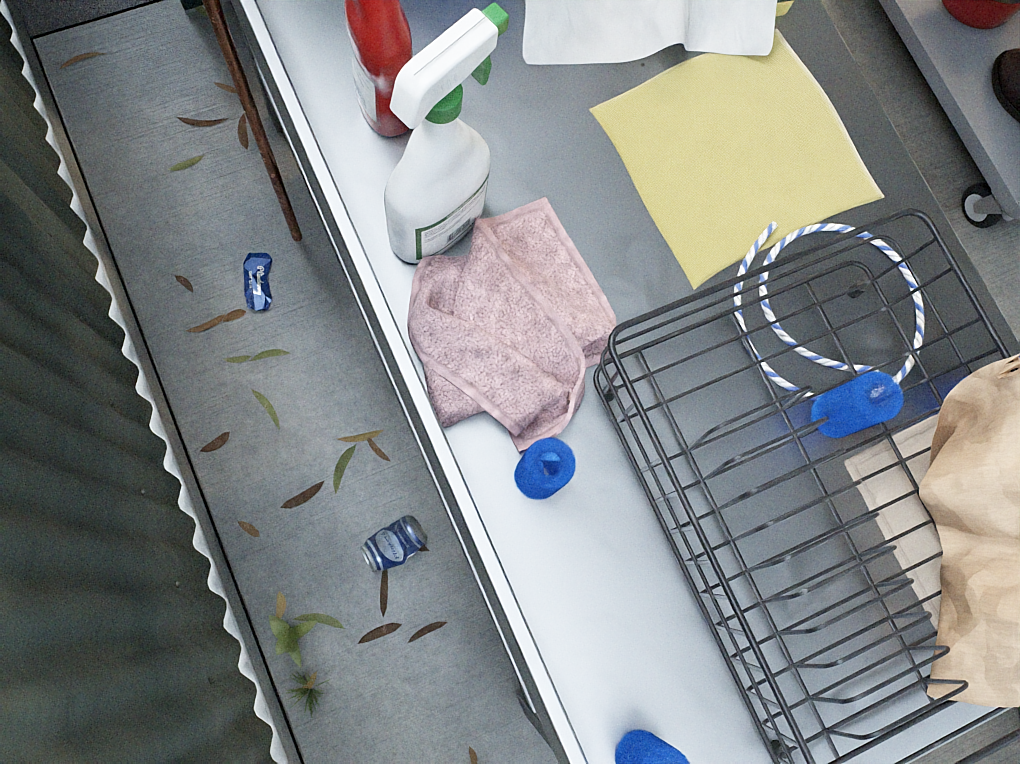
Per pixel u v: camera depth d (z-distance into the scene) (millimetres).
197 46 1793
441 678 1542
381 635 1548
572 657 739
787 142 877
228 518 1575
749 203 856
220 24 1060
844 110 893
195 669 1144
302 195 1736
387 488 1613
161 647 1057
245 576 1553
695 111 875
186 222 1701
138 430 1339
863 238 855
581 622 746
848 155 879
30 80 1634
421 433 740
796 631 695
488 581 679
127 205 1698
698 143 867
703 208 850
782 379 808
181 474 1492
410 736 1515
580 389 768
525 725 1536
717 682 745
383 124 813
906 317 843
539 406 758
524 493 758
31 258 1164
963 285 719
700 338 819
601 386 798
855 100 897
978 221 1822
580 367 771
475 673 1550
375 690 1528
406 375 702
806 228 847
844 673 756
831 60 906
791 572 773
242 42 1805
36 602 750
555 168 847
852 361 827
